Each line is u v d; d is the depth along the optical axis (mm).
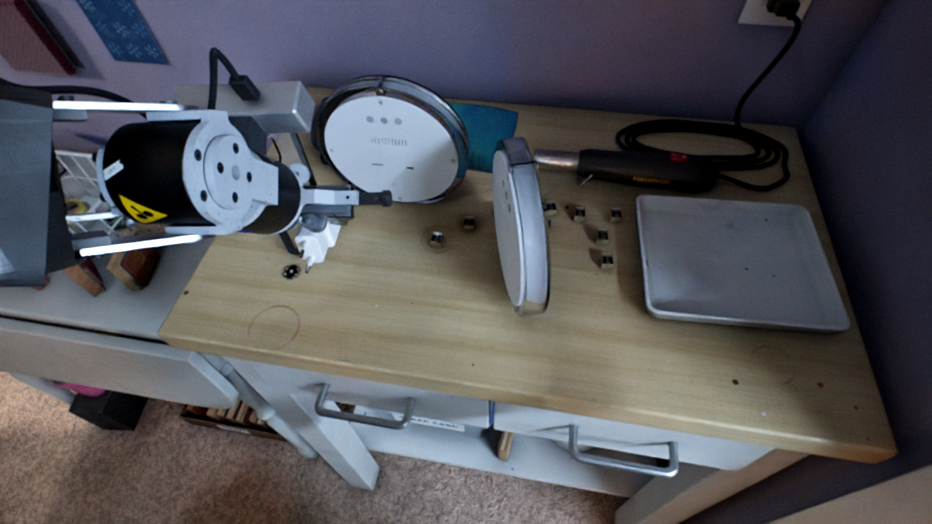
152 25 773
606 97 730
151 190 250
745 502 746
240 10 725
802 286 546
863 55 596
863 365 494
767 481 691
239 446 1355
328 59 765
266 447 1351
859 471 514
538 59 701
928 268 458
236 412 1334
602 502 1241
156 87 876
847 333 515
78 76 889
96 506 1278
